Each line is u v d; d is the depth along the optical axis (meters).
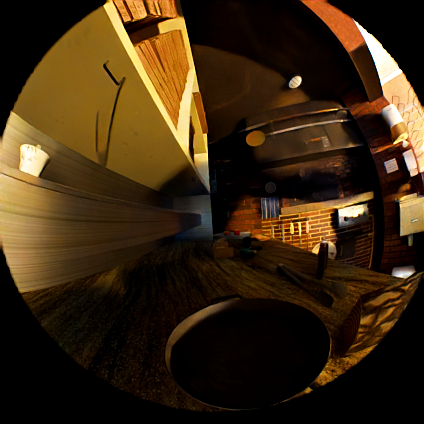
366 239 0.613
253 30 0.306
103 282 0.234
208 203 1.236
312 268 0.309
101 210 0.162
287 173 1.235
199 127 0.901
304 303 0.162
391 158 0.301
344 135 0.716
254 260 0.534
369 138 0.502
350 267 0.197
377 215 0.565
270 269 0.403
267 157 1.152
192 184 0.841
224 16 0.206
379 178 0.469
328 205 0.830
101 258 0.320
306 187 1.095
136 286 0.279
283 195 1.233
